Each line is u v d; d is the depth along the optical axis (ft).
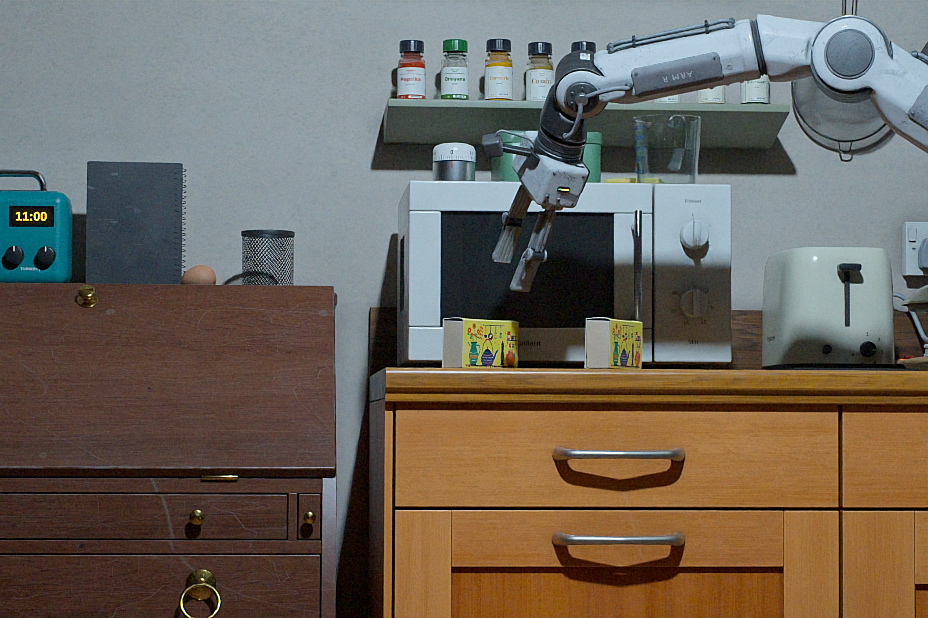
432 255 10.714
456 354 10.226
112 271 11.509
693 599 10.169
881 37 9.377
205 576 10.412
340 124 12.129
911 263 12.208
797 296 11.240
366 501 12.050
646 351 10.769
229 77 12.096
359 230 12.111
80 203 12.008
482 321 10.319
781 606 10.197
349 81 12.142
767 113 11.753
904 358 12.116
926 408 10.259
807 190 12.300
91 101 12.036
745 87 11.880
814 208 12.299
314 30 12.141
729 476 10.179
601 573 10.144
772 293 11.615
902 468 10.239
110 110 12.041
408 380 10.026
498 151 9.805
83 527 10.392
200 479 10.444
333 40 12.146
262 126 12.097
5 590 10.353
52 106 12.020
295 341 10.980
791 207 12.290
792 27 9.485
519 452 10.114
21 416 10.550
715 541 10.162
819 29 9.444
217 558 10.430
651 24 12.278
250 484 10.460
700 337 10.791
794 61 9.452
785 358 11.315
